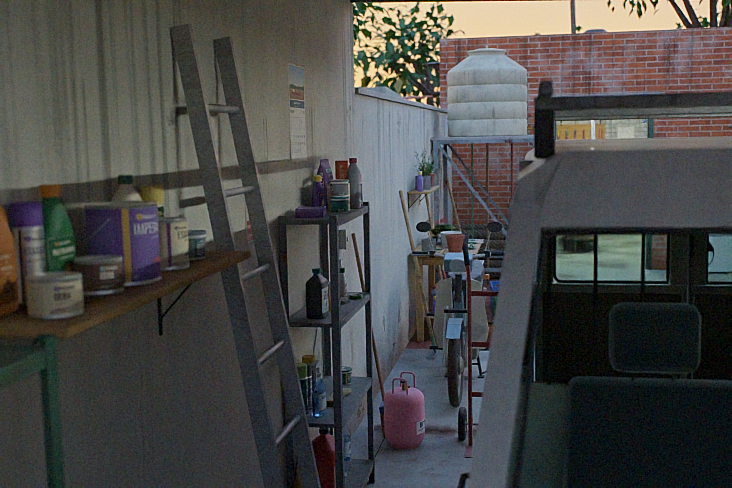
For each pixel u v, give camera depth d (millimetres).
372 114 6263
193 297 2978
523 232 1756
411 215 8255
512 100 9746
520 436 1507
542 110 1986
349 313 4181
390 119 7046
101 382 2345
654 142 2700
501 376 1572
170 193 2789
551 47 11841
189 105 2807
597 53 11744
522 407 1543
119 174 2446
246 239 3519
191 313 2961
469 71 9713
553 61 11857
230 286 2854
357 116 5733
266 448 2897
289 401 3268
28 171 2006
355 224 5672
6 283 1793
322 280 4061
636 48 11648
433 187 8513
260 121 3704
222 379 3256
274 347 3124
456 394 5903
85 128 2260
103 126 2355
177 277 2243
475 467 1477
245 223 3513
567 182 1787
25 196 1994
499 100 9690
